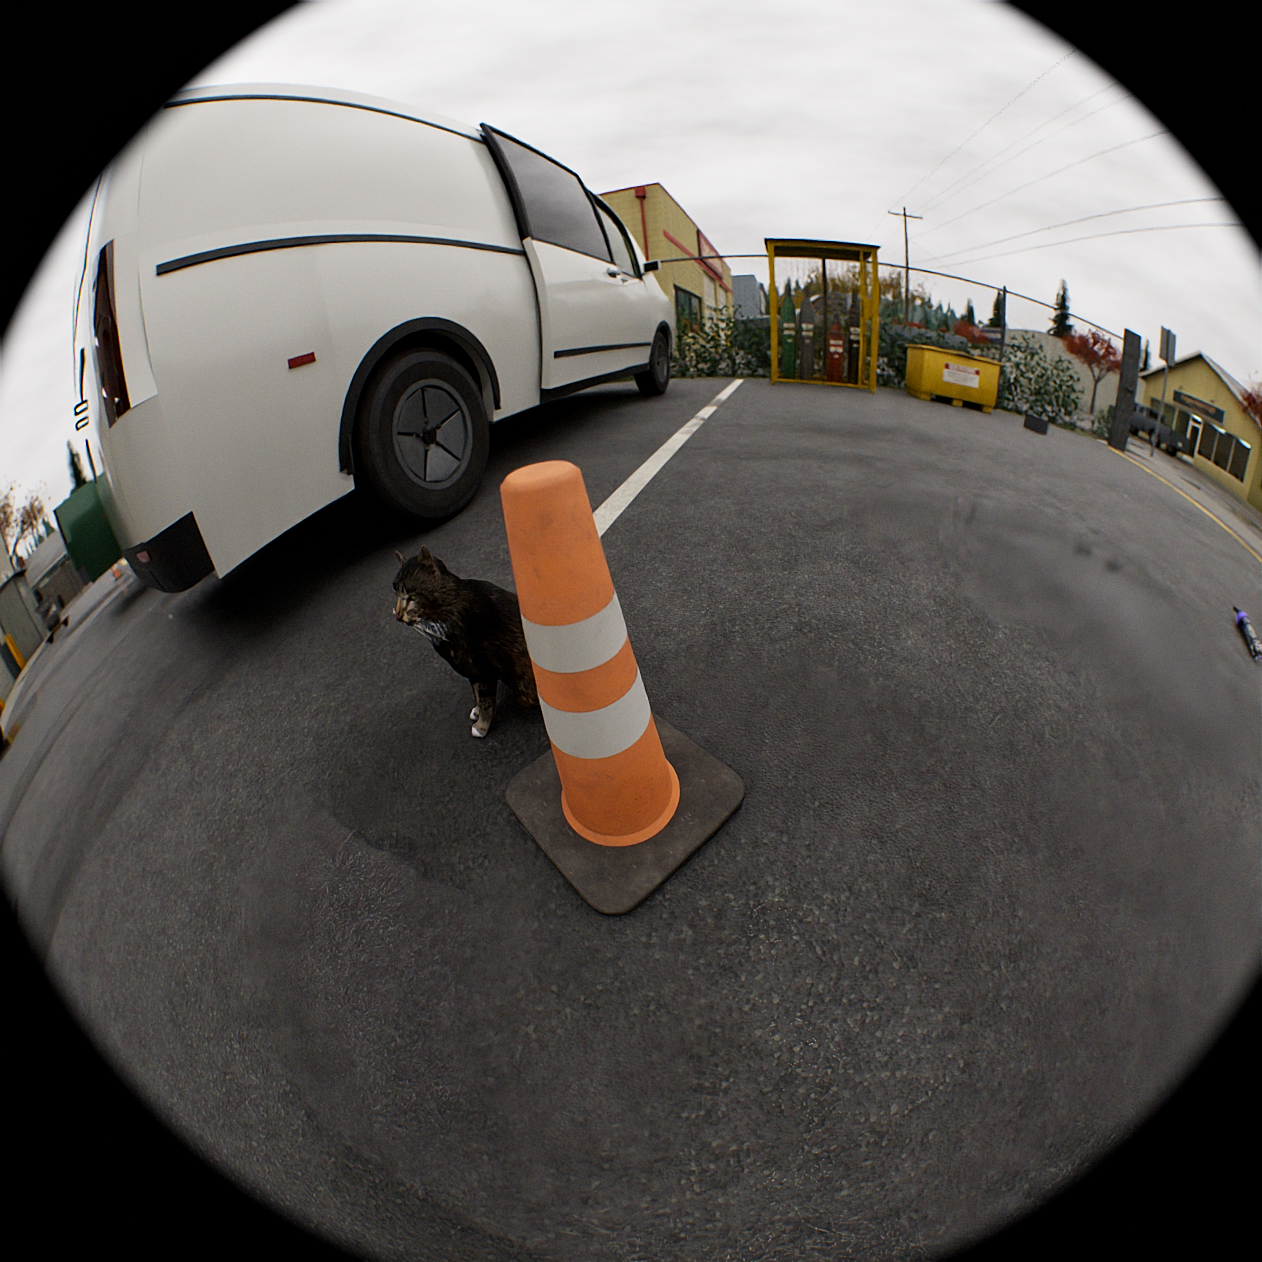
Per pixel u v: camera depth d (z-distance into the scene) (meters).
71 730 0.541
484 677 0.598
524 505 0.265
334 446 0.940
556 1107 0.223
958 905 0.354
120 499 0.409
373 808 0.541
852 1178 0.108
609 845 0.478
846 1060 0.241
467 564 1.189
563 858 0.466
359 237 0.714
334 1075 0.188
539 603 0.306
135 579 2.461
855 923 0.375
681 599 0.941
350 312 0.799
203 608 1.263
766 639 0.807
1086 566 0.925
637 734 0.407
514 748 0.641
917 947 0.329
